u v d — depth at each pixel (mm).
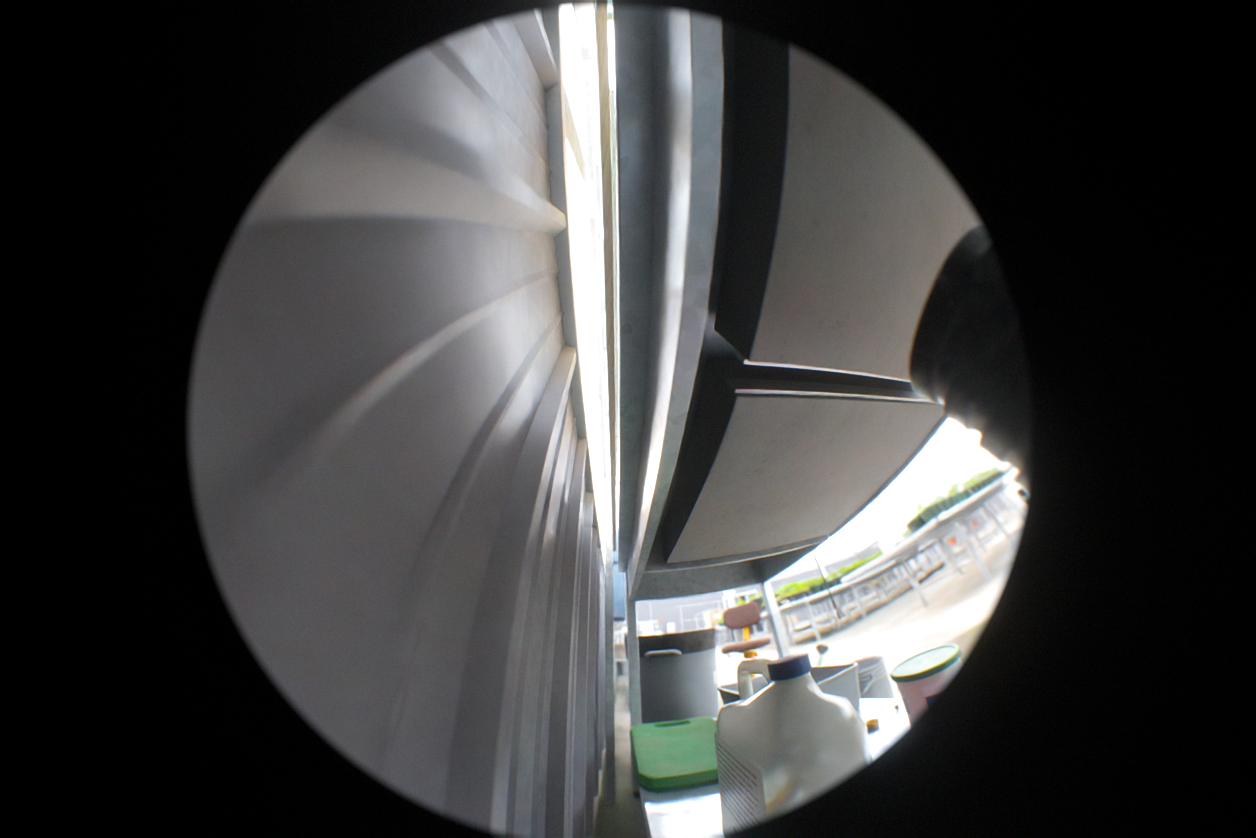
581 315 898
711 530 416
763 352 189
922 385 78
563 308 378
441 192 63
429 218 71
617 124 142
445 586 88
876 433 258
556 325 337
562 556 345
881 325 156
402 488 73
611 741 404
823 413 234
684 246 132
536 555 225
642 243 229
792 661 137
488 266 133
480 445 134
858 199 91
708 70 51
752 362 202
